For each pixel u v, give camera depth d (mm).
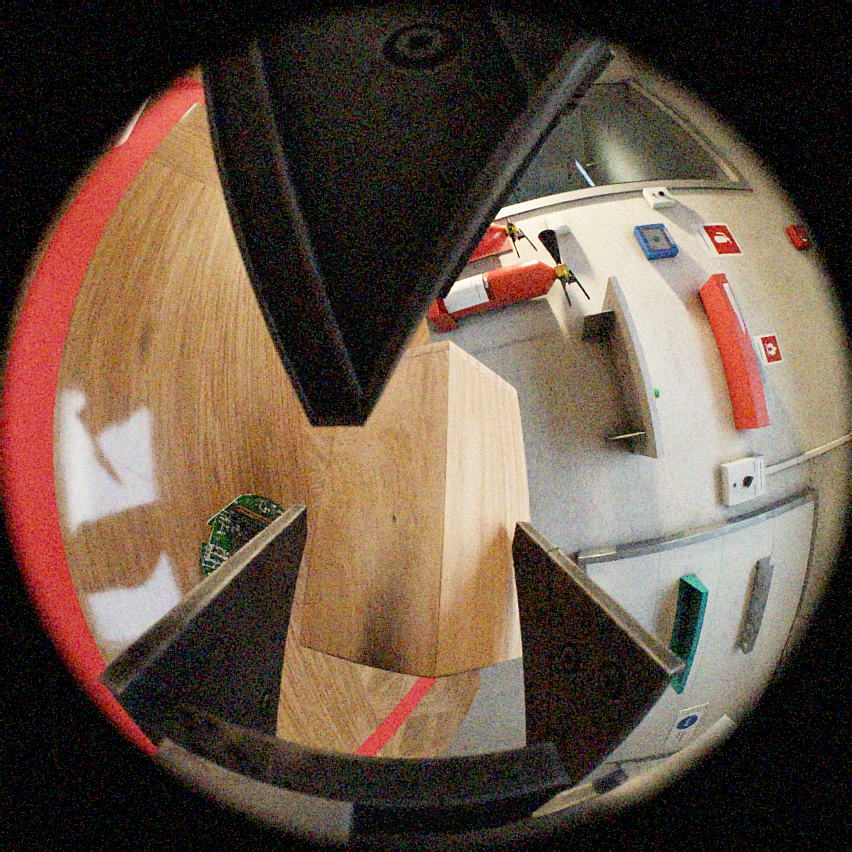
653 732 446
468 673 452
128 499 105
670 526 624
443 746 308
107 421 99
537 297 826
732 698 309
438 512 82
